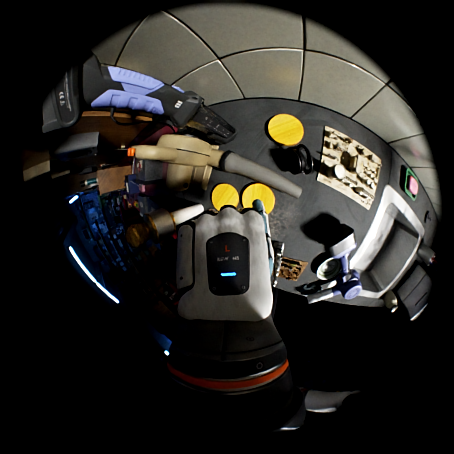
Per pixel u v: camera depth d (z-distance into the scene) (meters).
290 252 0.263
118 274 1.186
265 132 0.187
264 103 0.147
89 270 1.306
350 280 0.116
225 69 0.062
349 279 0.120
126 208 1.672
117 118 0.118
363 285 0.127
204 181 0.314
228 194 0.289
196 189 0.351
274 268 0.191
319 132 0.120
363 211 0.111
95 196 1.790
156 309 1.027
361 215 0.117
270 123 0.163
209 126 0.143
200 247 0.067
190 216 0.311
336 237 0.146
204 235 0.073
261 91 0.116
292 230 0.242
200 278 0.053
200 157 0.197
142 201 0.573
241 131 0.212
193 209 0.321
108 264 2.552
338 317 0.440
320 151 0.140
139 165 0.356
